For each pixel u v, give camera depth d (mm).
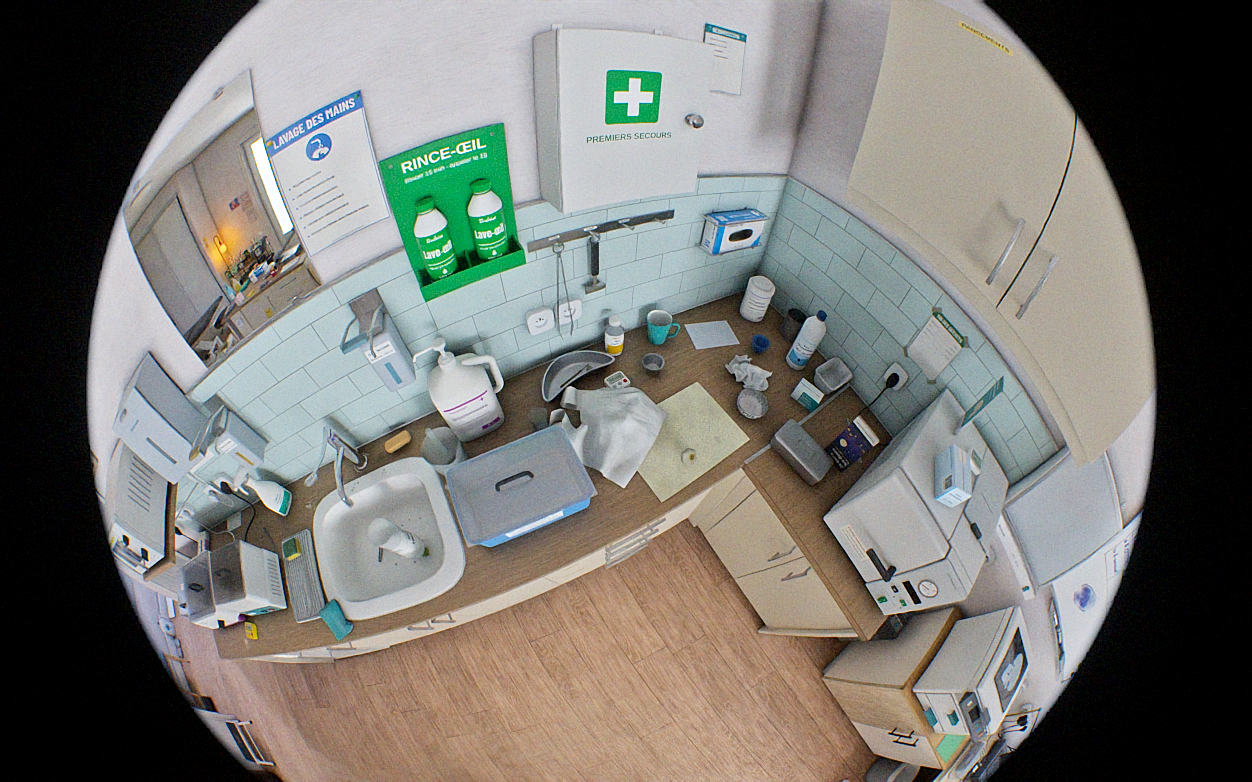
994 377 560
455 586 718
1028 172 155
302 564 644
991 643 376
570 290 967
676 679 1226
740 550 1284
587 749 966
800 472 928
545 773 845
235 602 350
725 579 1542
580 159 546
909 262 730
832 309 1102
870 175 510
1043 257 208
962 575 407
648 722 1078
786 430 969
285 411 640
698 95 513
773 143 851
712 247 1028
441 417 1007
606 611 1441
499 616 1379
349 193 431
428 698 1024
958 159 294
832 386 1140
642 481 925
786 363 1195
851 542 737
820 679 1141
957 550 443
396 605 648
